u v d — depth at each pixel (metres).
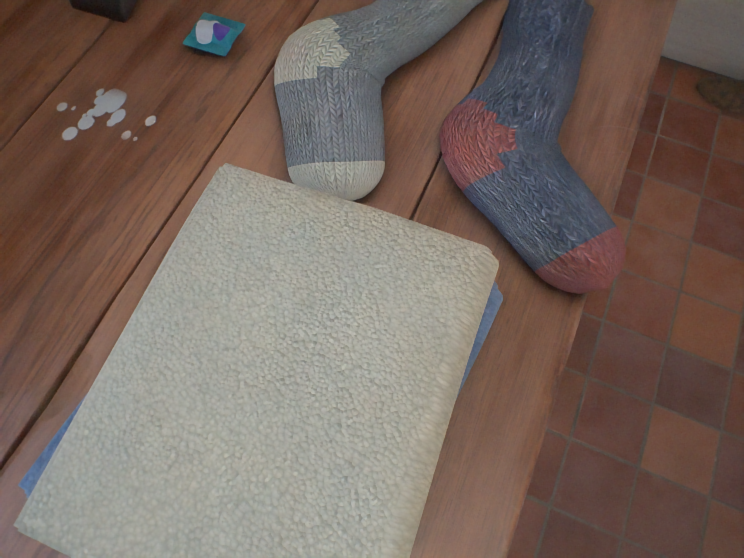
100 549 0.297
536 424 0.409
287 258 0.368
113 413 0.326
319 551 0.295
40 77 0.531
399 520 0.302
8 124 0.508
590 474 1.279
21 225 0.467
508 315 0.443
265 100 0.525
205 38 0.537
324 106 0.497
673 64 1.791
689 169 1.627
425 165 0.499
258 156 0.500
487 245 0.468
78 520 0.303
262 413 0.324
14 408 0.406
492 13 0.577
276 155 0.500
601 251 0.447
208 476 0.309
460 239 0.381
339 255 0.368
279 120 0.516
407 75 0.542
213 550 0.293
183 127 0.510
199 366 0.337
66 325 0.432
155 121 0.513
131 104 0.520
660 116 1.704
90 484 0.310
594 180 0.497
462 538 0.378
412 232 0.375
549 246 0.452
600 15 0.580
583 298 0.452
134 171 0.490
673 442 1.312
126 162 0.494
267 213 0.383
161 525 0.299
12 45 0.546
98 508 0.305
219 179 0.394
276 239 0.374
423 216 0.478
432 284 0.359
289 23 0.566
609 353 1.397
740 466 1.293
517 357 0.430
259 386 0.331
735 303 1.458
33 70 0.534
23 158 0.493
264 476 0.308
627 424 1.327
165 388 0.331
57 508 0.306
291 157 0.482
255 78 0.536
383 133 0.498
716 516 1.248
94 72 0.534
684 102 1.730
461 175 0.474
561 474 1.278
